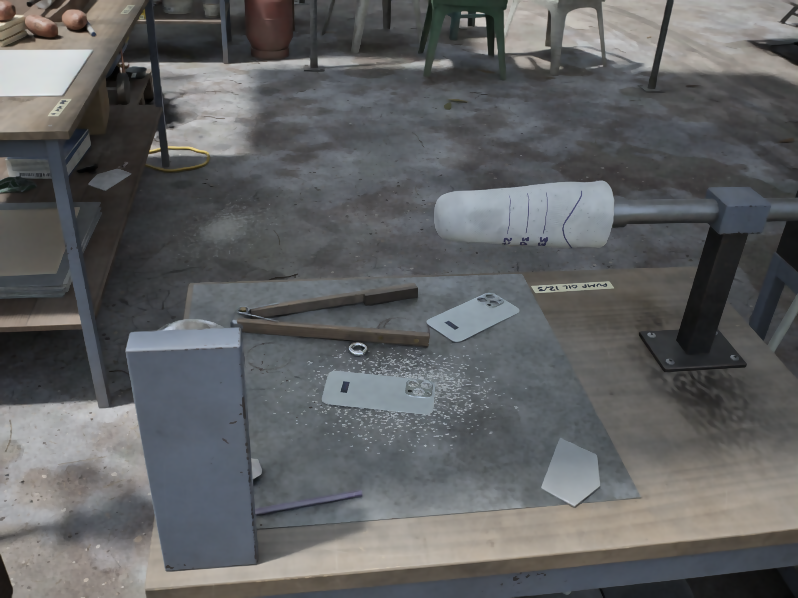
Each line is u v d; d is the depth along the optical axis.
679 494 0.968
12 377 2.195
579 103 4.539
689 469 1.006
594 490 0.960
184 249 2.858
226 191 3.289
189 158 3.564
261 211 3.149
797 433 1.076
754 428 1.081
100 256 2.237
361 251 2.914
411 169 3.585
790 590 1.713
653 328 1.281
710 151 3.999
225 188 3.313
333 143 3.806
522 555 0.877
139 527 1.773
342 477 0.962
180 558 0.823
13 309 1.990
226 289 1.310
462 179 3.520
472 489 0.956
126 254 2.806
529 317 1.287
